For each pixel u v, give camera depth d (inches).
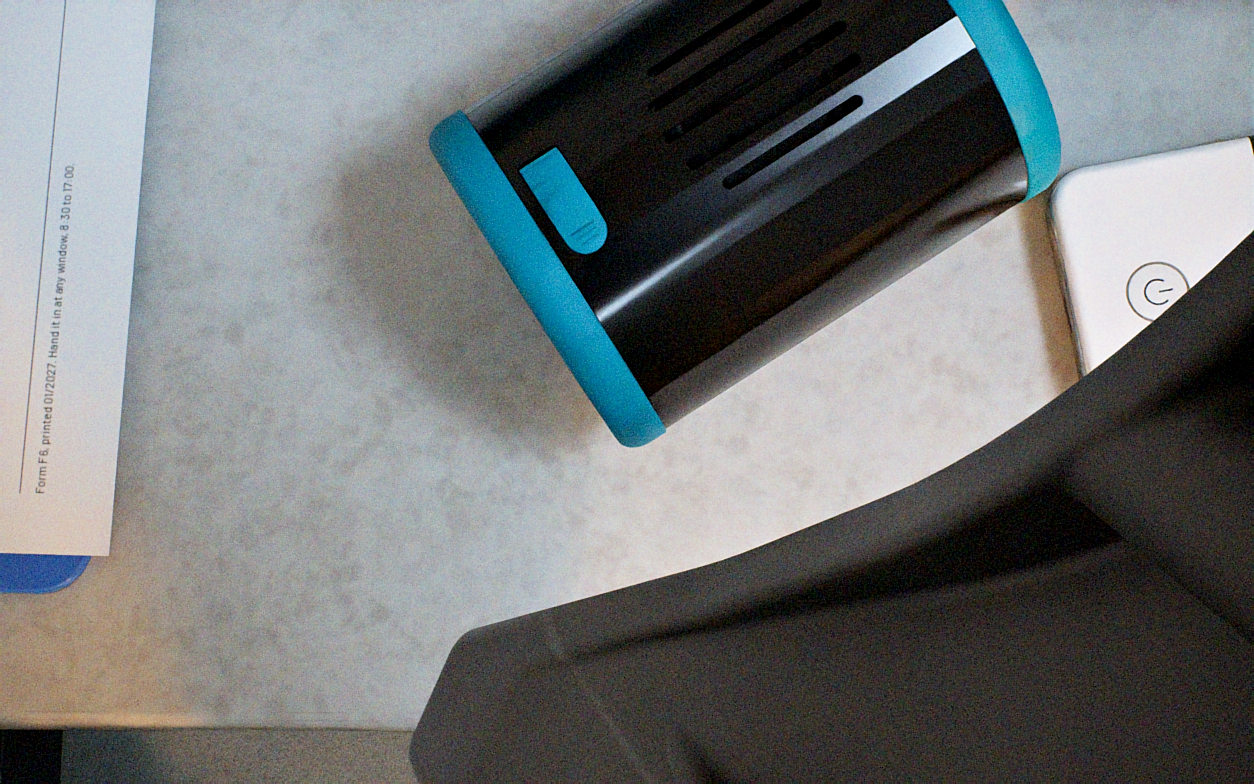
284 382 18.43
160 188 18.91
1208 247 17.12
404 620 17.91
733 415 17.90
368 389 18.33
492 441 18.11
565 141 15.28
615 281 15.14
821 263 15.55
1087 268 17.20
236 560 18.18
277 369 18.46
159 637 18.14
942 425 17.67
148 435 18.49
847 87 15.09
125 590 18.25
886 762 4.36
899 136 15.21
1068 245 17.27
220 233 18.76
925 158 15.34
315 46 18.98
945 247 16.39
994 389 17.67
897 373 17.79
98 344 18.50
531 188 15.21
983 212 16.10
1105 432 3.37
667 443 17.92
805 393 17.86
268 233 18.70
